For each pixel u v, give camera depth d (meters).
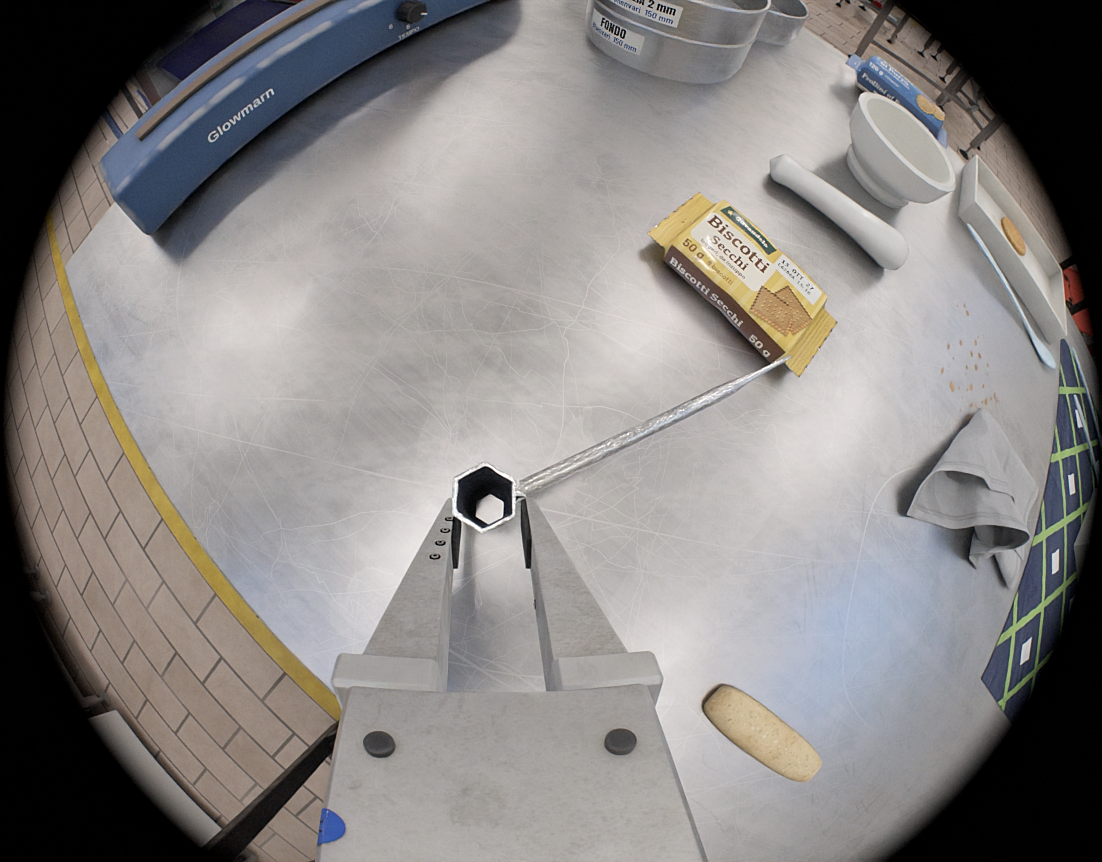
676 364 0.270
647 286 0.279
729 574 0.246
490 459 0.250
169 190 0.240
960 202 0.350
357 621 0.225
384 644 0.117
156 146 0.204
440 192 0.283
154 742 0.814
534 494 0.248
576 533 0.245
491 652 0.228
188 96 0.214
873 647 0.242
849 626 0.244
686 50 0.294
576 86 0.318
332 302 0.261
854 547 0.256
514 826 0.062
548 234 0.282
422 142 0.293
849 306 0.294
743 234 0.265
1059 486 0.288
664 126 0.315
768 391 0.272
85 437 0.994
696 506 0.253
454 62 0.317
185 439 0.235
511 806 0.066
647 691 0.095
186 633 0.925
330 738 0.802
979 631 0.249
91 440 0.996
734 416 0.266
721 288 0.258
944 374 0.293
